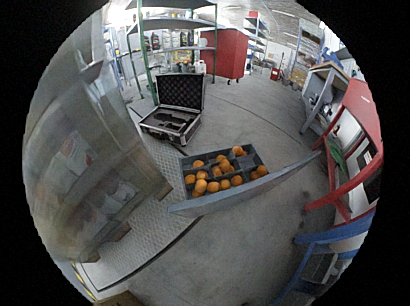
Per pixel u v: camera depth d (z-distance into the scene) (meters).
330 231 0.133
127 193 0.298
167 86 0.708
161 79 0.668
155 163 0.627
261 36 1.527
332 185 0.281
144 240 0.373
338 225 0.195
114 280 0.172
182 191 0.531
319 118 0.722
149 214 0.453
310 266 0.104
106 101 0.508
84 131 0.107
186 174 0.559
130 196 0.315
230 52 1.012
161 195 0.474
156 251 0.348
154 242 0.374
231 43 0.886
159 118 0.843
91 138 0.126
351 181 0.128
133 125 0.868
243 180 0.520
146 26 0.417
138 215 0.444
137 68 1.717
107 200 0.238
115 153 0.190
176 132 0.672
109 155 0.178
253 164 0.619
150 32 1.135
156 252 0.345
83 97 0.077
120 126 0.292
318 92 0.938
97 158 0.157
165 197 0.510
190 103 0.753
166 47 0.708
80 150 0.126
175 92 0.728
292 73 2.674
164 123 0.729
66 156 0.089
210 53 1.195
